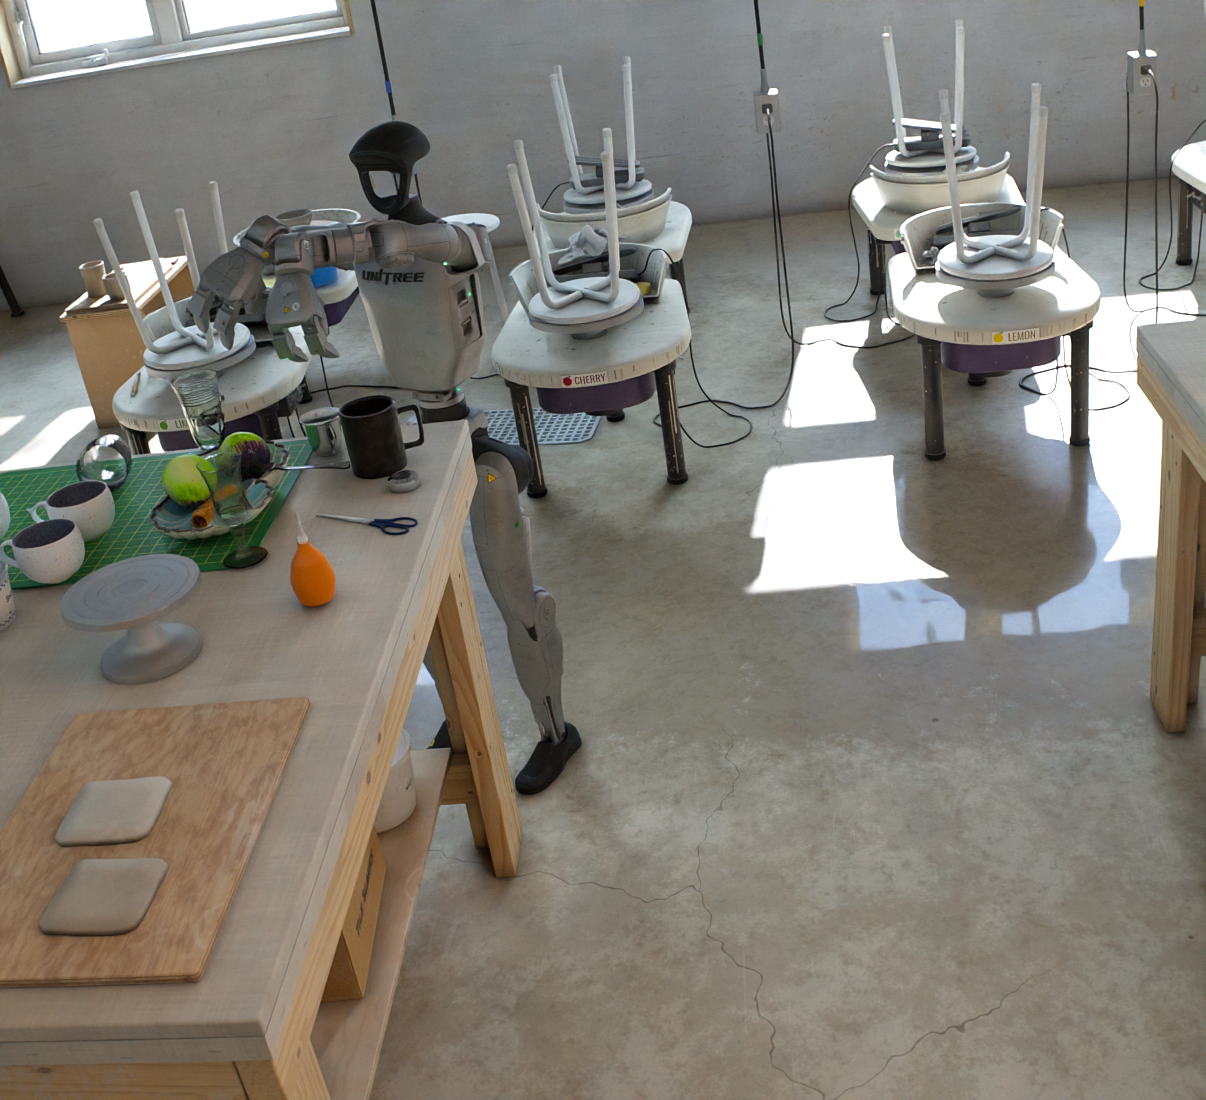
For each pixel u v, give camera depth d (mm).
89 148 6428
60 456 4976
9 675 1886
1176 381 2386
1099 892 2456
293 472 2353
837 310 5218
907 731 2945
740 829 2745
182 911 1398
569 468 4309
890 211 4778
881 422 4305
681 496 4043
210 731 1681
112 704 1787
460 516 2345
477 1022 2389
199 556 2122
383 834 2479
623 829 2792
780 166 6309
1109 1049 2151
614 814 2837
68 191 6527
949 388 4463
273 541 2141
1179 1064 2104
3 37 6255
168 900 1416
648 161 6332
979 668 3108
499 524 2691
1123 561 3416
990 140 6201
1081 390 3915
